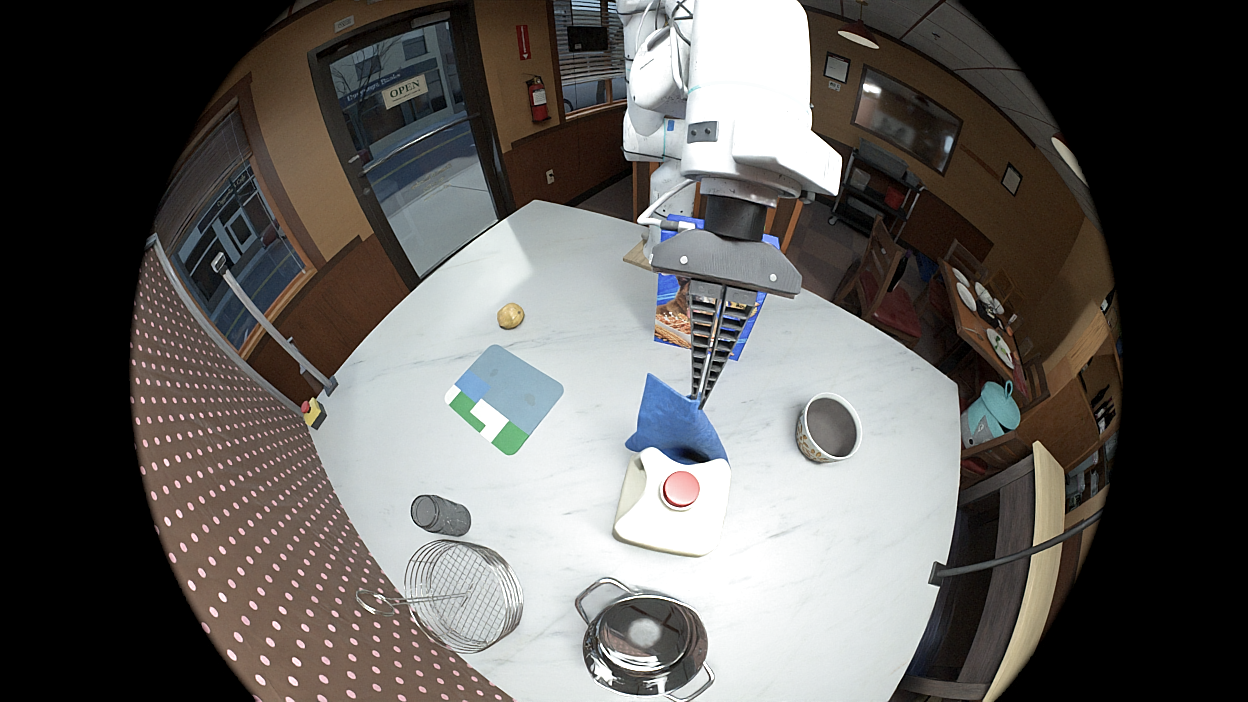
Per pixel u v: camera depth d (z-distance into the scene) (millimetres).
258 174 424
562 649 390
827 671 306
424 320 831
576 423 641
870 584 399
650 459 384
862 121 1758
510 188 1916
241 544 115
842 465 557
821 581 428
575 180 2425
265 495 247
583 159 2344
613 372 708
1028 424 768
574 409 659
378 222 1277
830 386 667
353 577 330
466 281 917
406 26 542
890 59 958
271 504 250
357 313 1363
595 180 2636
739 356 699
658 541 340
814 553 464
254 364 775
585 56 1577
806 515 509
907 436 573
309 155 629
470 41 904
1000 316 876
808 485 543
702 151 171
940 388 639
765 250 210
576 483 571
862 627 346
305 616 145
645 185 1512
